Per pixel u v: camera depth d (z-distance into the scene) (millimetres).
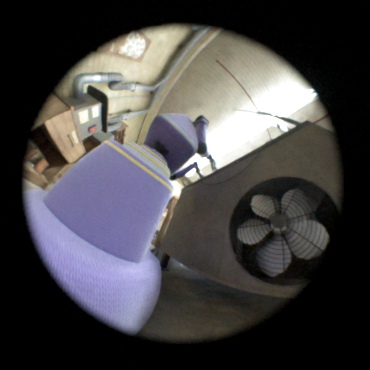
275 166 271
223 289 294
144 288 91
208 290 284
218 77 1104
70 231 76
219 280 190
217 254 274
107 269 71
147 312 61
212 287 323
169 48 433
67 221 81
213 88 1359
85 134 477
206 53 682
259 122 1282
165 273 420
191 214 590
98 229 121
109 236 130
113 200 165
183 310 123
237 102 1430
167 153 500
